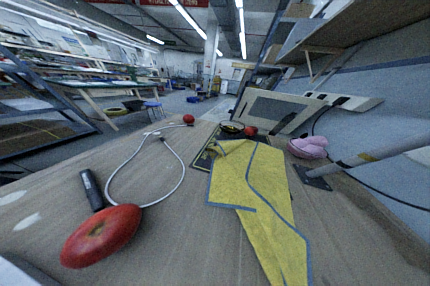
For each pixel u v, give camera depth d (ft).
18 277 0.290
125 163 0.711
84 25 6.520
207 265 0.374
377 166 0.853
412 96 0.830
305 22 2.510
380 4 0.865
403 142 0.454
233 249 0.419
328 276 0.392
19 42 5.310
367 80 1.194
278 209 0.568
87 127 3.982
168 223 0.462
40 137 2.882
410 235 0.562
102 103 7.333
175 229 0.448
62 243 0.372
